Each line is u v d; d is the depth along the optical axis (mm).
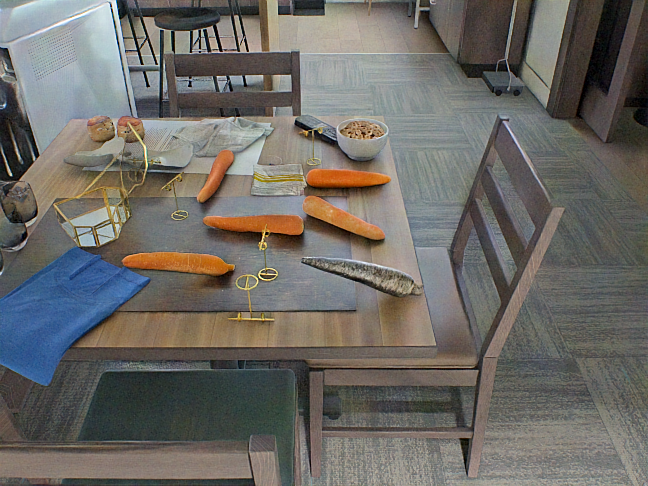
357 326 945
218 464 653
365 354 915
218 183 1293
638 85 3529
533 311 2069
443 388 1785
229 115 3508
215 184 1282
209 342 915
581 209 2628
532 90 3801
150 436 1096
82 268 1055
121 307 980
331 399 1684
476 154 3077
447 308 1392
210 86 3913
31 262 1083
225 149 1435
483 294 2147
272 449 630
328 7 5692
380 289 979
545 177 2873
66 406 1727
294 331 935
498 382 1802
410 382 1318
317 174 1282
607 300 2114
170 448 637
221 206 1243
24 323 934
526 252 1119
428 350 912
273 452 630
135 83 3975
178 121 1613
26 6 1871
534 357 1887
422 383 1320
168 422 1123
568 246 2393
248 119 1623
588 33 3174
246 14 5451
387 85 3915
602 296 2133
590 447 1604
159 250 1113
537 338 1958
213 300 994
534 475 1535
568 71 3301
